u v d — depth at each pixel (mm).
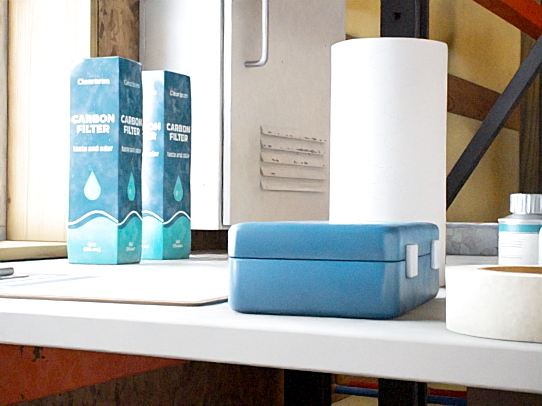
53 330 689
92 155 1261
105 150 1256
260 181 1587
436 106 934
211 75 1515
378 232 650
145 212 1380
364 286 652
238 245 680
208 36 1518
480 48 3766
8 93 1548
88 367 1099
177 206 1395
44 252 1369
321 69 1788
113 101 1254
